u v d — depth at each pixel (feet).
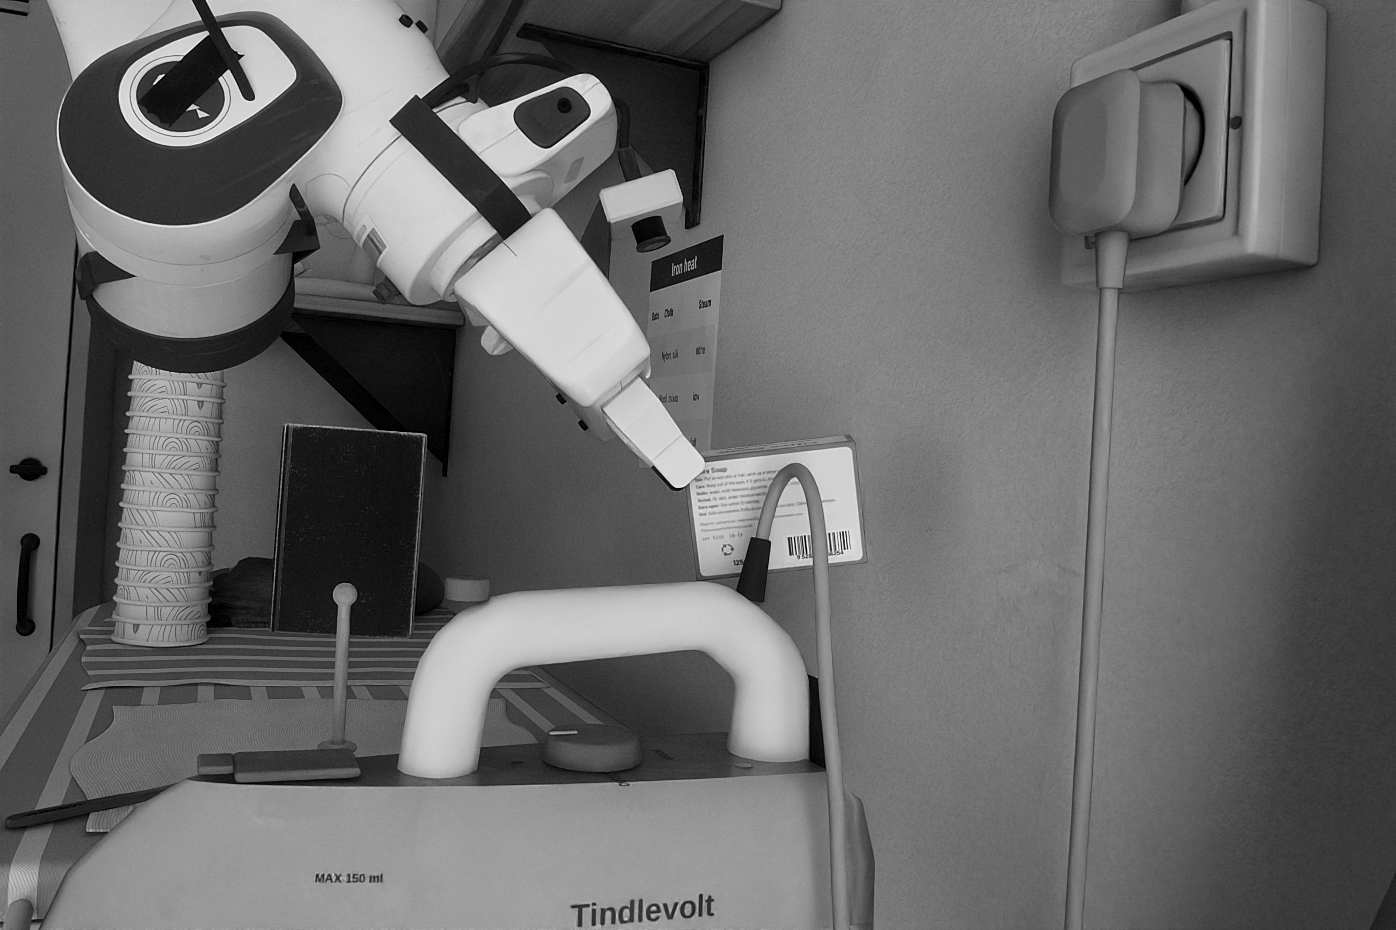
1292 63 1.088
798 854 1.375
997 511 1.551
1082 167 1.151
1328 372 1.096
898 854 1.713
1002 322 1.565
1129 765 1.302
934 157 1.737
